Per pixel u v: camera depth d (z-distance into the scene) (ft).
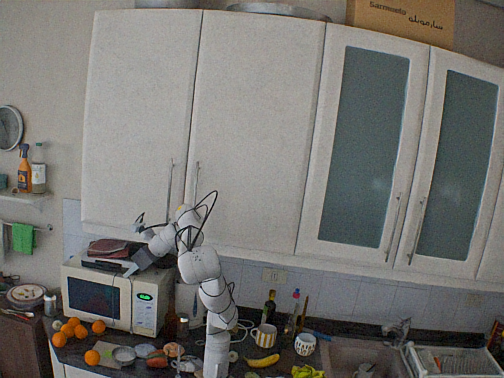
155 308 5.269
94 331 5.272
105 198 4.919
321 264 4.809
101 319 5.472
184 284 5.660
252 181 4.583
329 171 4.443
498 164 4.028
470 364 4.937
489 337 5.586
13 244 6.409
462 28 4.596
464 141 4.068
